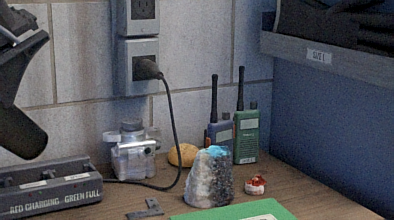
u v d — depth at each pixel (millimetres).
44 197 834
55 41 958
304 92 1124
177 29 1073
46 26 944
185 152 1044
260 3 1156
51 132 999
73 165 922
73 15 962
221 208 836
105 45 1007
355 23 876
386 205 951
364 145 983
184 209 871
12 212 816
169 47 1075
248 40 1165
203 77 1133
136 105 1072
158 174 1010
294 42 1006
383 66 815
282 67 1184
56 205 848
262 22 1098
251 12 1150
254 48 1179
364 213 865
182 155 1039
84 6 968
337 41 914
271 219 802
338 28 910
